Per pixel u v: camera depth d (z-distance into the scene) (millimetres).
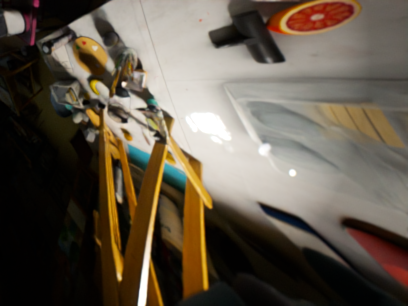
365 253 412
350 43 272
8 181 4903
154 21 404
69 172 4516
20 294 3420
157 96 513
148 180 389
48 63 916
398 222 357
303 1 272
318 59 293
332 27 256
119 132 770
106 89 671
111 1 454
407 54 260
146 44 448
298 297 579
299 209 437
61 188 4686
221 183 532
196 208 456
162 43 418
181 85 443
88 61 651
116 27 485
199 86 415
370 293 62
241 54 336
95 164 2801
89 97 752
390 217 358
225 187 530
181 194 689
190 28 364
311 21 258
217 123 437
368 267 424
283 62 297
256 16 284
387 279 417
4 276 3167
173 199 740
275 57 296
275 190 444
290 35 293
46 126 3855
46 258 3693
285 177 414
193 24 357
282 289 602
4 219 4166
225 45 326
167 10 374
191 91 435
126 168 644
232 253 627
